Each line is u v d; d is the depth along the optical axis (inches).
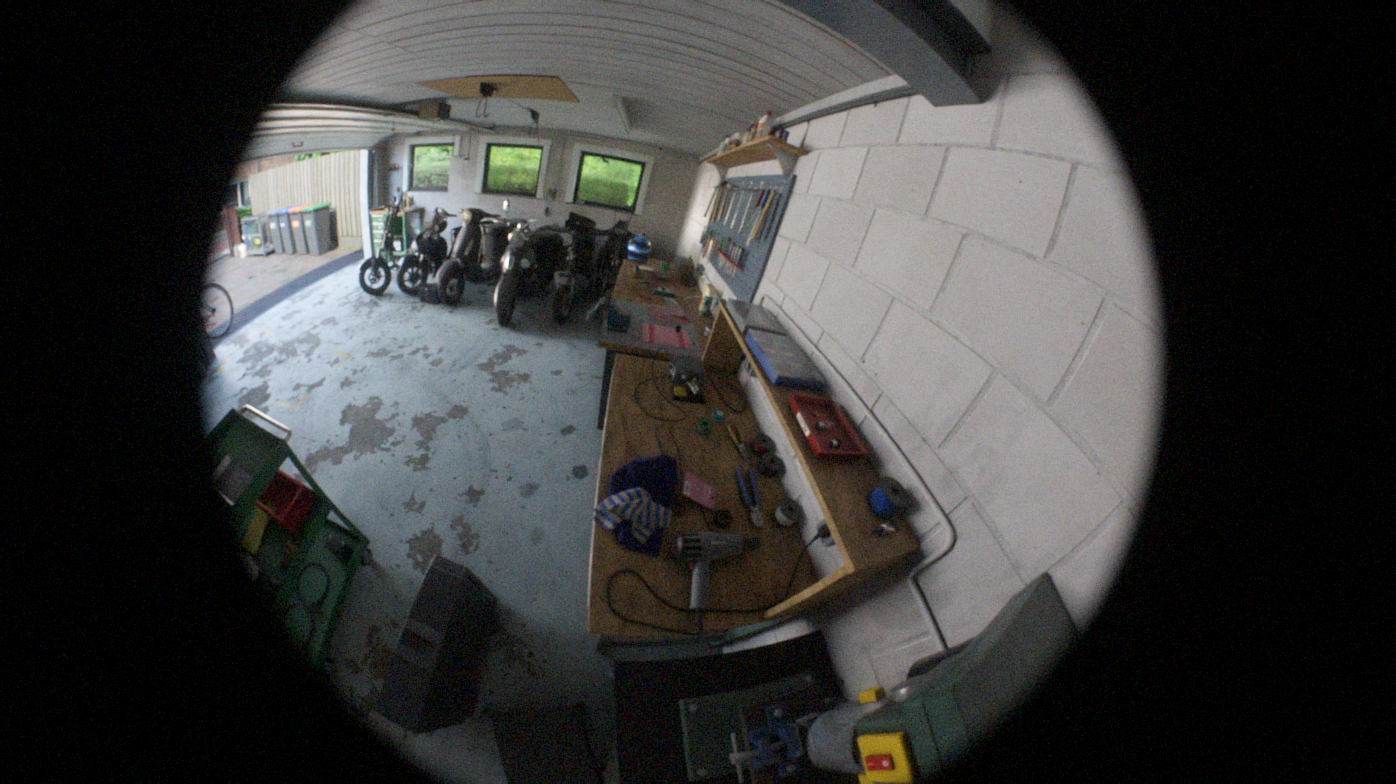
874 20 10.33
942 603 12.53
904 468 20.50
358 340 73.75
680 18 23.17
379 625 22.04
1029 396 11.11
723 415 45.73
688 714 13.95
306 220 95.81
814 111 38.01
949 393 17.60
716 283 84.70
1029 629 4.02
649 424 41.81
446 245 145.16
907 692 5.84
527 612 37.51
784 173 46.56
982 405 14.58
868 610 18.65
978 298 15.56
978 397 15.13
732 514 32.27
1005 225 12.66
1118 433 4.53
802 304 40.90
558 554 49.27
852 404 28.59
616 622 19.29
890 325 24.78
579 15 23.28
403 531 38.49
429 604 21.21
